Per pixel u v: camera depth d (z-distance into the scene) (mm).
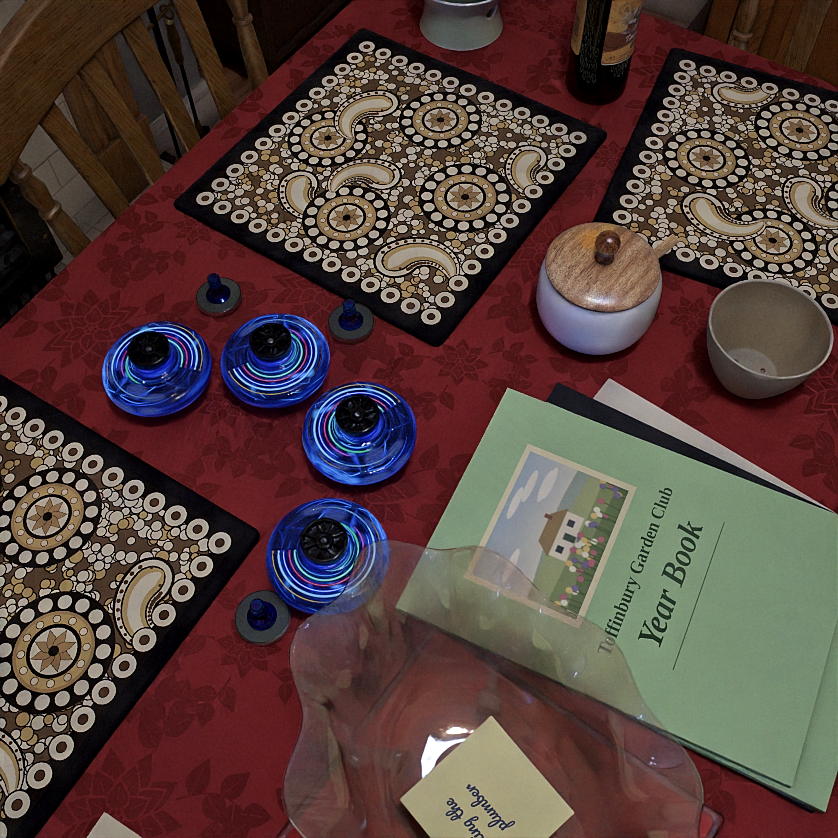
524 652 662
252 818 625
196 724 658
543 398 795
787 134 953
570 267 754
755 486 724
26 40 921
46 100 961
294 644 687
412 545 727
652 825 616
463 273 861
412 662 675
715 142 947
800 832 615
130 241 892
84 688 668
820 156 936
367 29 1044
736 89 989
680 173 925
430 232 888
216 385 806
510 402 768
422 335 825
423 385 803
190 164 945
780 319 788
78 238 1031
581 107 981
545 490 728
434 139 953
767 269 860
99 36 1006
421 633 691
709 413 785
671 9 2210
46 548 725
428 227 891
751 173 924
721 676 651
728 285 850
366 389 755
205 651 685
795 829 616
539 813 563
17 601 702
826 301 840
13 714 659
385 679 673
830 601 678
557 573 693
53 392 804
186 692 670
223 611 701
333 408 746
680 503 720
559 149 944
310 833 616
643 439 763
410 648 685
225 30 1945
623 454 742
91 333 836
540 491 728
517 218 895
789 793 615
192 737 653
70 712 659
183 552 722
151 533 731
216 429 783
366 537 689
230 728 656
